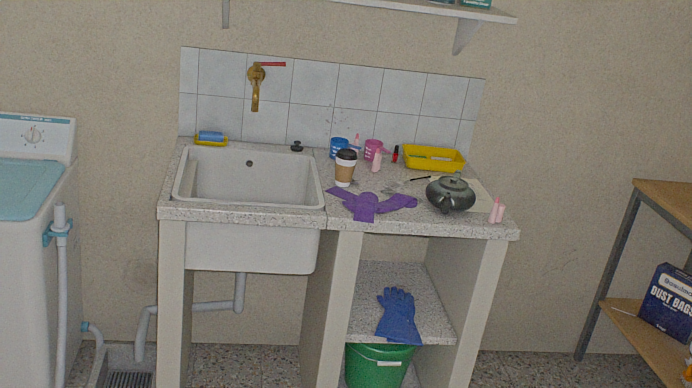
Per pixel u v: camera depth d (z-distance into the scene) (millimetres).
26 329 1765
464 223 1792
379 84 2107
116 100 2021
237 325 2460
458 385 2075
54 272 1848
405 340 1946
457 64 2122
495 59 2132
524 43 2121
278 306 2447
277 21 1982
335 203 1791
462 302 2002
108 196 2158
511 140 2272
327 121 2139
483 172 2313
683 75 2252
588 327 2629
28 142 1940
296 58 2035
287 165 2088
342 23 2012
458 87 2149
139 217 2207
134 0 1899
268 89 2064
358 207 1755
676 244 2578
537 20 2093
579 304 2646
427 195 1843
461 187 1825
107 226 2206
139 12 1916
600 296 2565
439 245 2259
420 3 1847
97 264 2264
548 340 2710
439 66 2116
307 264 1809
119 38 1940
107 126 2053
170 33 1954
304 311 2412
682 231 2124
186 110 2057
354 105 2127
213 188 2088
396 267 2362
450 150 2222
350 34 2030
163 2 1913
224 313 2428
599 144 2328
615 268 2513
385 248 2398
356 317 2039
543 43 2130
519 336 2678
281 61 2030
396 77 2104
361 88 2105
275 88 2065
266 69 2035
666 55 2210
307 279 2411
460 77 2135
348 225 1725
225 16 1880
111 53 1956
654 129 2332
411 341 1955
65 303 1820
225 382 2293
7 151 1922
